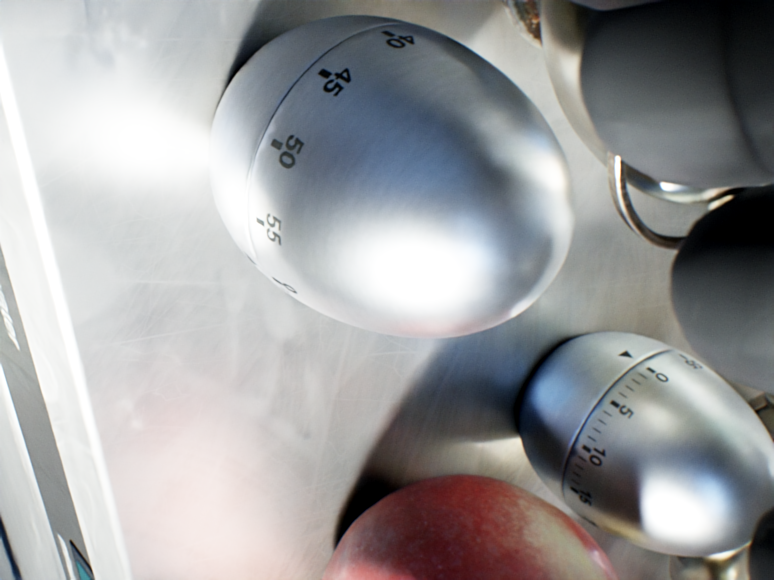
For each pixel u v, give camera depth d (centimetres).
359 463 31.2
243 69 21.5
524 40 27.1
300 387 28.2
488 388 33.2
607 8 5.9
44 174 21.1
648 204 33.6
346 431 30.2
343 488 31.3
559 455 32.1
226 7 21.7
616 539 43.2
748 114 7.4
